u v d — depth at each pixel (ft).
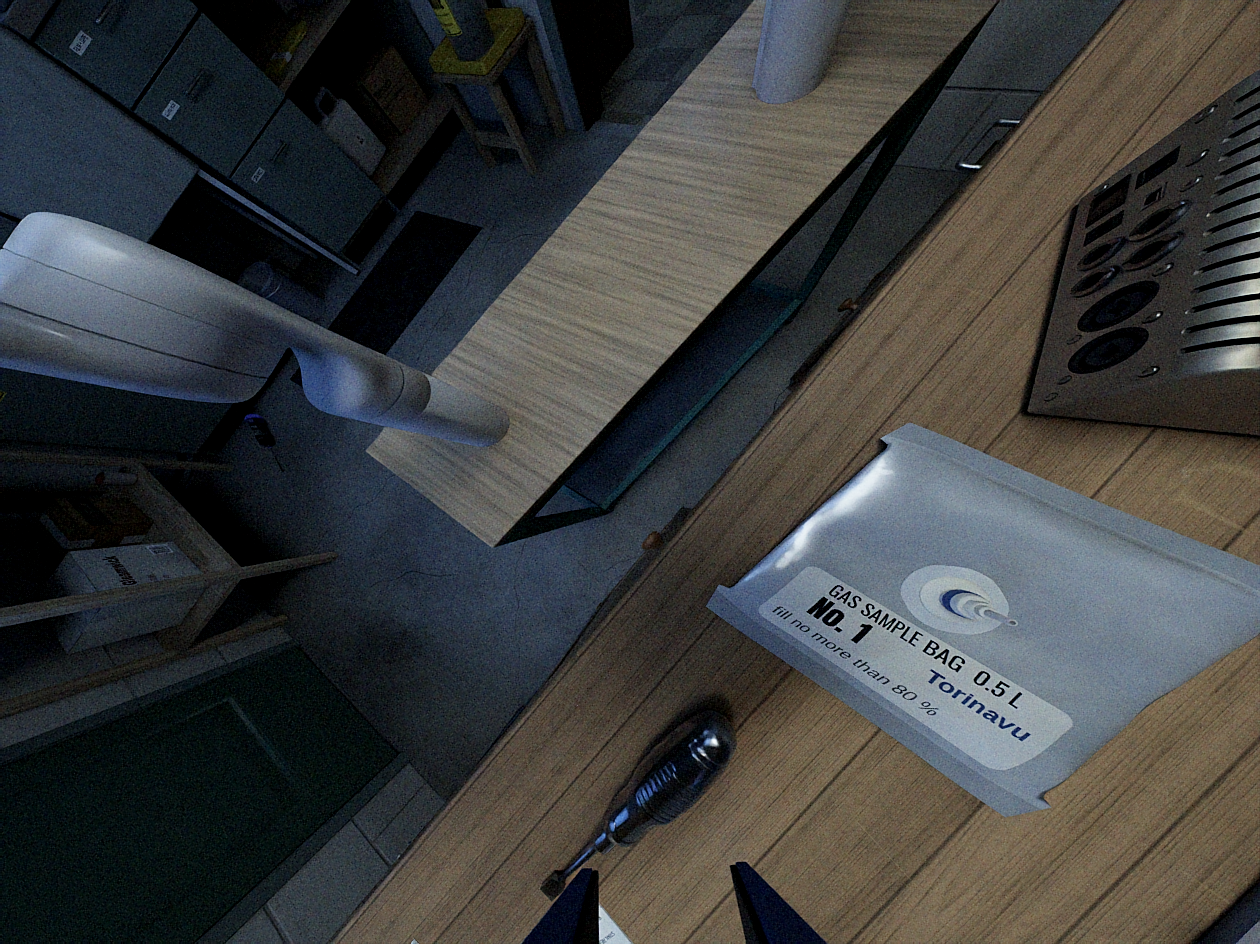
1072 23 2.192
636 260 1.403
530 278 1.543
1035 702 0.409
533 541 3.761
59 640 3.031
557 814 0.573
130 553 3.506
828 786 0.479
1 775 2.455
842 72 1.290
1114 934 0.386
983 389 0.508
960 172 3.176
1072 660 0.417
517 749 0.610
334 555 4.472
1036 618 0.433
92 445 4.299
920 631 0.463
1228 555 0.398
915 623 0.468
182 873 2.415
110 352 0.472
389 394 0.865
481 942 0.572
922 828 0.445
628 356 1.338
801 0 1.062
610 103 4.531
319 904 2.548
